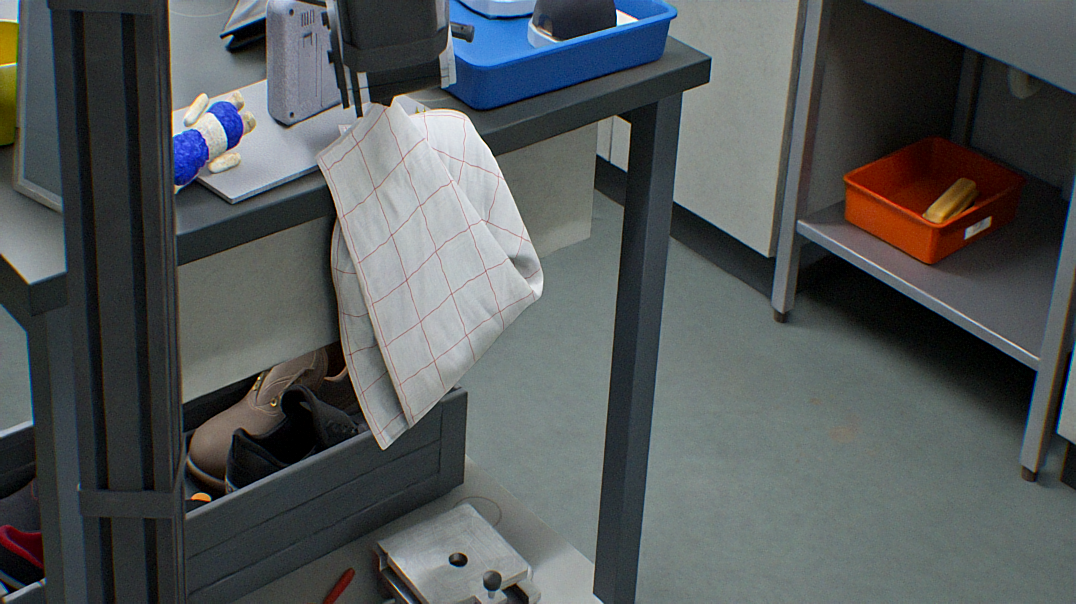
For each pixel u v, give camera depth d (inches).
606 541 76.77
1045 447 104.32
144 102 37.33
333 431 78.60
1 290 53.44
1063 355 101.68
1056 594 95.88
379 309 57.59
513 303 59.97
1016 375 115.95
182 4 68.24
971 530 100.42
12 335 110.37
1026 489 104.47
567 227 66.49
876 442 107.60
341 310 57.83
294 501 76.18
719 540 97.70
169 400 40.71
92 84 37.09
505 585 75.59
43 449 53.00
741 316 119.89
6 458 76.55
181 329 54.51
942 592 95.23
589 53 63.94
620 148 128.91
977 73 127.02
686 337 116.83
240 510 73.99
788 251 117.08
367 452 78.52
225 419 81.83
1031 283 110.88
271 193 54.75
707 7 118.27
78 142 37.94
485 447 103.78
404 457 80.30
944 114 129.41
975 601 94.78
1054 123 124.16
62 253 50.39
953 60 127.71
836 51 116.26
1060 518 102.15
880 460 105.91
